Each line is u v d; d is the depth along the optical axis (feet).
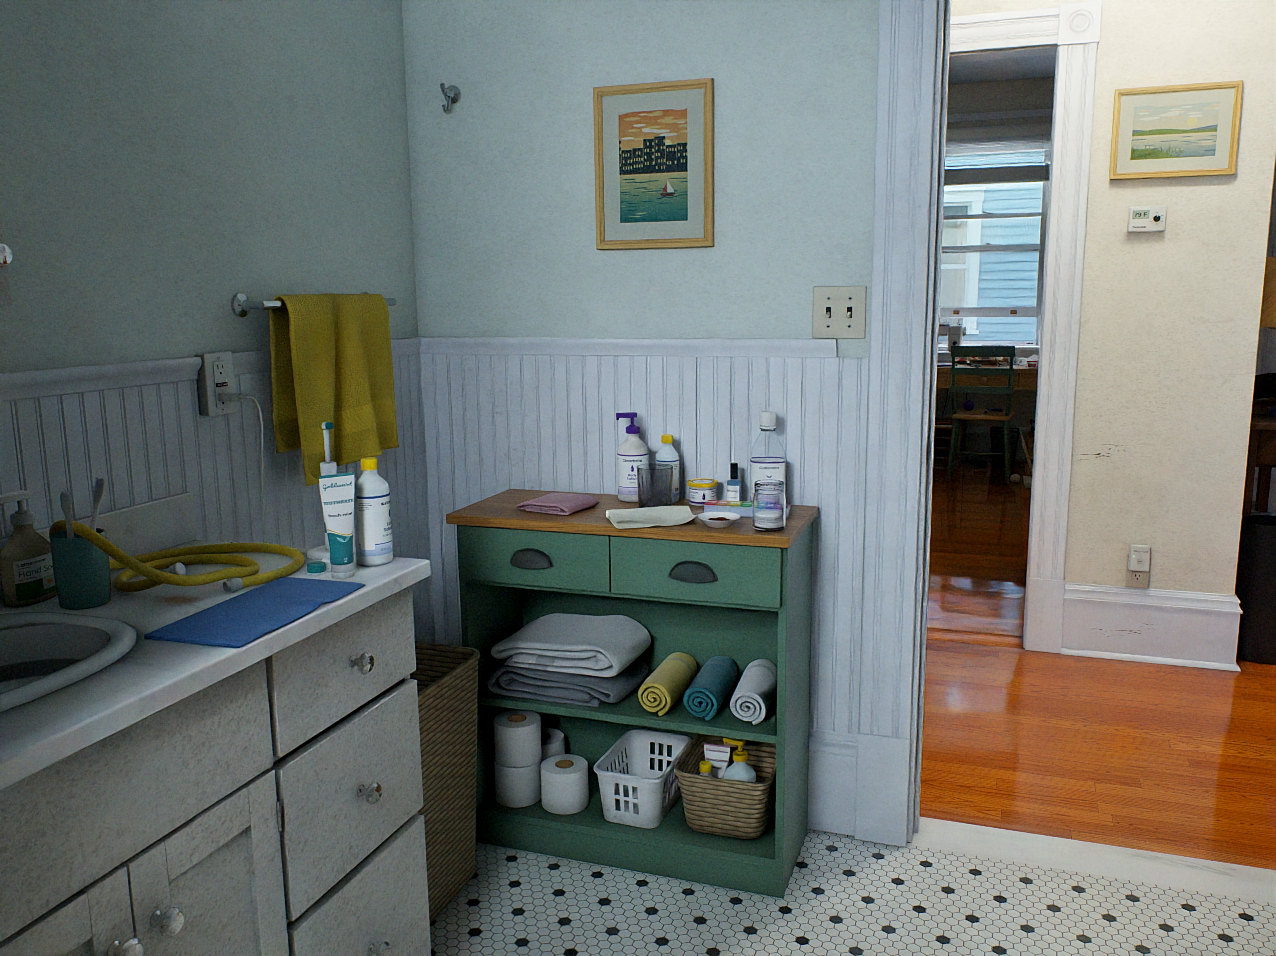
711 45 7.466
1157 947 6.695
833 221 7.392
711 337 7.836
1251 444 12.034
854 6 7.100
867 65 7.137
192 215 6.232
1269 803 8.529
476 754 7.440
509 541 7.451
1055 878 7.487
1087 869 7.582
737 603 6.949
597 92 7.735
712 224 7.633
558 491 8.363
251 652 4.405
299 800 4.897
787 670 7.039
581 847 7.768
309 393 6.882
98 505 5.068
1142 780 8.952
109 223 5.663
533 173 8.088
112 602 5.021
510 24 7.943
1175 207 10.961
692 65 7.535
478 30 8.037
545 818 7.855
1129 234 11.149
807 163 7.383
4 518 5.140
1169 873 7.505
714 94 7.518
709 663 7.850
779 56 7.322
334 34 7.431
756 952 6.694
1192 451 11.306
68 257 5.428
